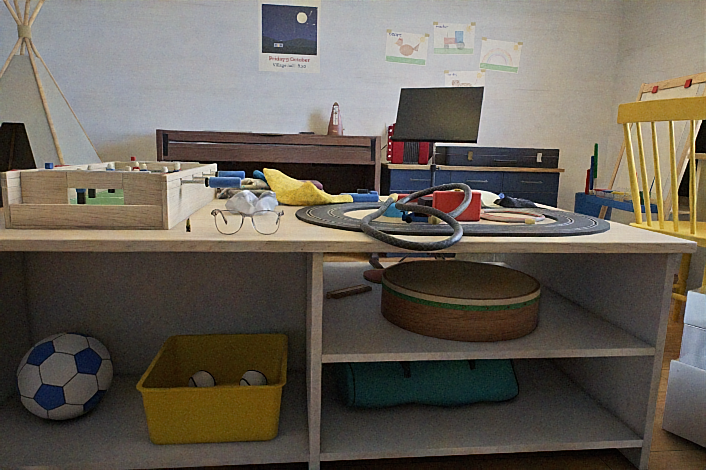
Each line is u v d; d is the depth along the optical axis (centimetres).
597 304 135.0
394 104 362.2
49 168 103.6
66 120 289.3
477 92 277.3
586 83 375.3
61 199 104.9
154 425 108.1
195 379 127.3
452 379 126.7
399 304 121.1
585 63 372.7
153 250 94.3
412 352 107.0
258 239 96.4
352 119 360.7
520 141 377.2
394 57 356.4
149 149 348.7
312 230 108.1
